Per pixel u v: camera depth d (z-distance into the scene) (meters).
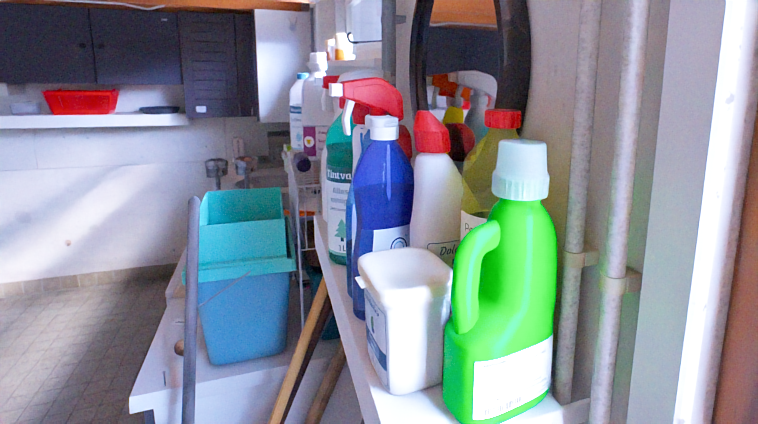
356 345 0.517
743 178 0.311
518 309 0.394
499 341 0.386
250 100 3.200
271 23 2.850
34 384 2.310
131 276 3.414
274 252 1.095
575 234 0.415
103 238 3.309
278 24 2.866
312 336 1.055
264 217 1.373
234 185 2.752
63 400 2.205
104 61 2.887
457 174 0.525
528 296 0.395
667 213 0.332
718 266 0.318
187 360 0.949
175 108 3.166
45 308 3.016
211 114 3.124
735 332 0.322
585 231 0.444
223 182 2.820
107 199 3.277
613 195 0.360
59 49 2.793
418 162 0.514
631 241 0.387
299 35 2.923
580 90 0.394
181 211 3.471
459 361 0.390
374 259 0.478
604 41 0.406
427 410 0.420
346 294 0.632
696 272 0.312
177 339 1.204
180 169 3.420
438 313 0.431
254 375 1.086
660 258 0.340
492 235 0.390
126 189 3.310
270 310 1.113
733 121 0.298
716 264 0.317
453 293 0.387
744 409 0.318
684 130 0.315
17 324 2.828
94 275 3.323
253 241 1.073
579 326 0.459
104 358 2.523
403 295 0.405
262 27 2.835
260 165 3.222
